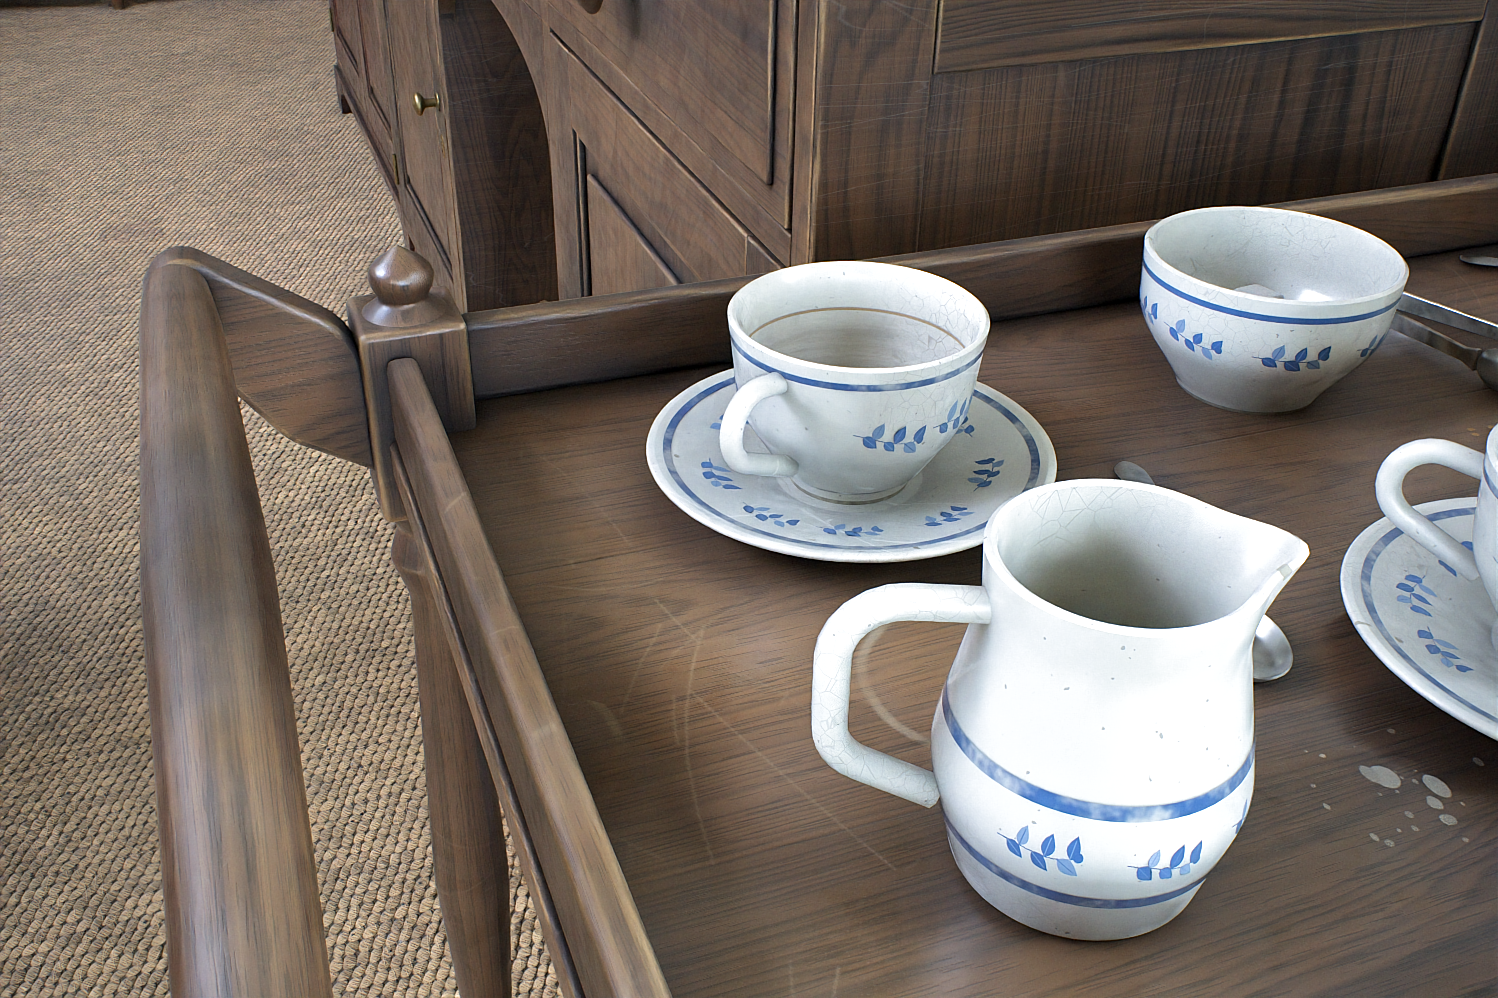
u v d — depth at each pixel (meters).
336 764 1.429
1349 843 0.389
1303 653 0.459
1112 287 0.673
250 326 0.530
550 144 1.250
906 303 0.540
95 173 2.812
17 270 2.418
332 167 2.866
